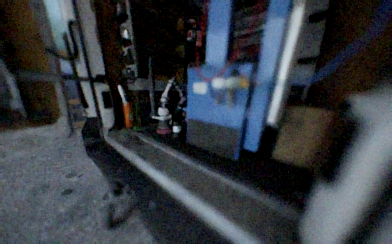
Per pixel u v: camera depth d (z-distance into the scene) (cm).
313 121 61.0
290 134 68.1
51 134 84.7
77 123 227.1
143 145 88.8
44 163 139.9
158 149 83.6
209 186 53.3
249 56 78.3
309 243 29.9
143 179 67.3
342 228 23.6
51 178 119.0
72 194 102.0
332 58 70.6
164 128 112.7
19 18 65.3
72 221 82.0
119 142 92.6
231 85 52.9
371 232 18.8
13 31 64.6
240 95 60.2
